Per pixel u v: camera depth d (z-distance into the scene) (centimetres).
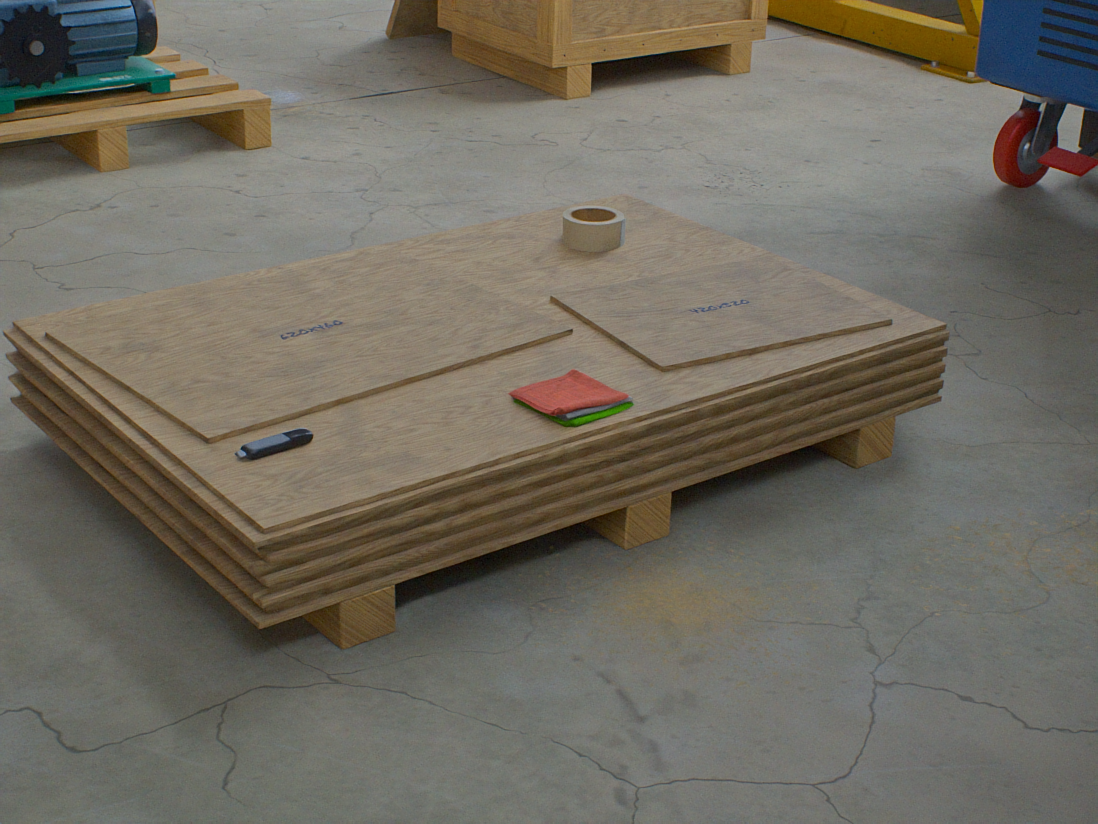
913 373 266.0
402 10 519.0
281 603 207.8
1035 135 394.6
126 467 234.5
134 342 250.9
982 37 386.8
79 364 245.5
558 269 285.9
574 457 229.5
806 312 268.3
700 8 482.1
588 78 466.3
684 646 218.3
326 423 229.6
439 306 266.8
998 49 383.8
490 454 222.3
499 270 284.8
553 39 455.3
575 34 460.9
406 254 288.1
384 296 270.2
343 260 284.7
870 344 259.5
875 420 263.9
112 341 251.0
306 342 252.4
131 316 260.1
